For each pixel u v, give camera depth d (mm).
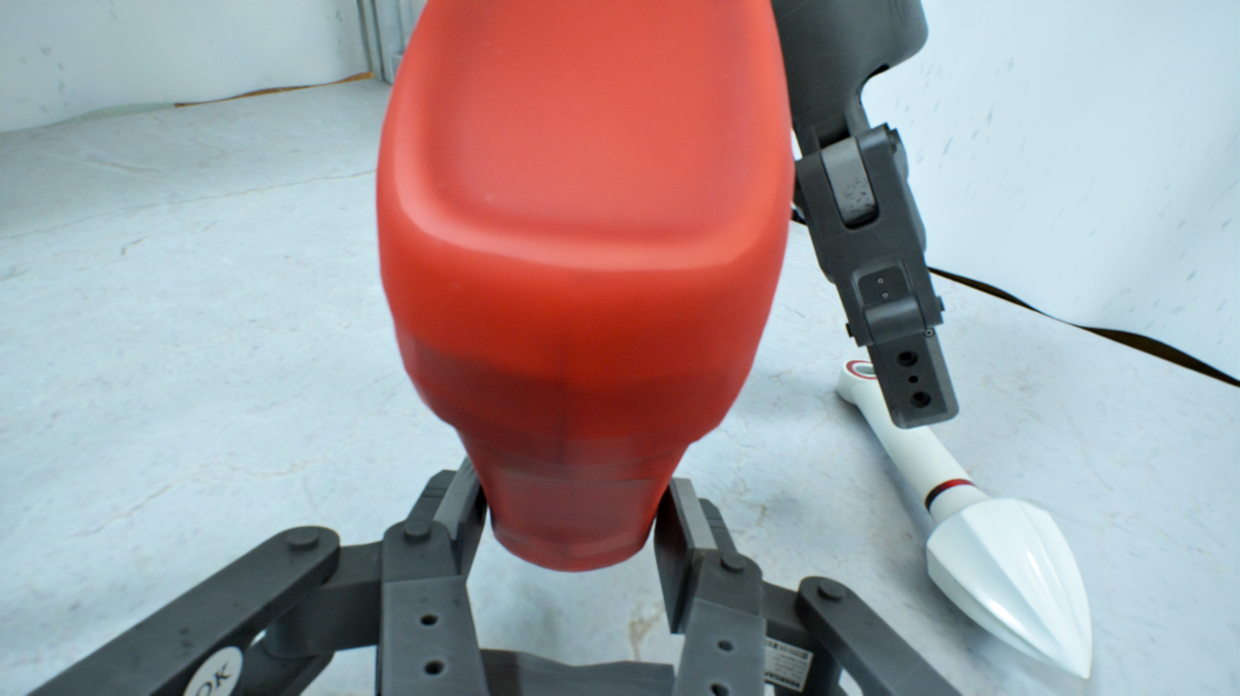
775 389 347
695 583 118
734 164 60
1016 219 456
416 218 52
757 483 288
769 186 58
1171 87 368
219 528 237
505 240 51
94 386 289
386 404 302
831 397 348
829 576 252
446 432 291
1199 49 353
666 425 67
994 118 428
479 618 220
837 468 303
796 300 431
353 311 360
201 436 272
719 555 119
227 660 81
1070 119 409
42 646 196
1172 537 292
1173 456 341
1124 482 319
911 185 482
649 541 255
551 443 68
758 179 58
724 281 53
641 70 67
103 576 217
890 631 103
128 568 220
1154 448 345
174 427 274
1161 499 312
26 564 217
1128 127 391
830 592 110
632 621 226
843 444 317
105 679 70
